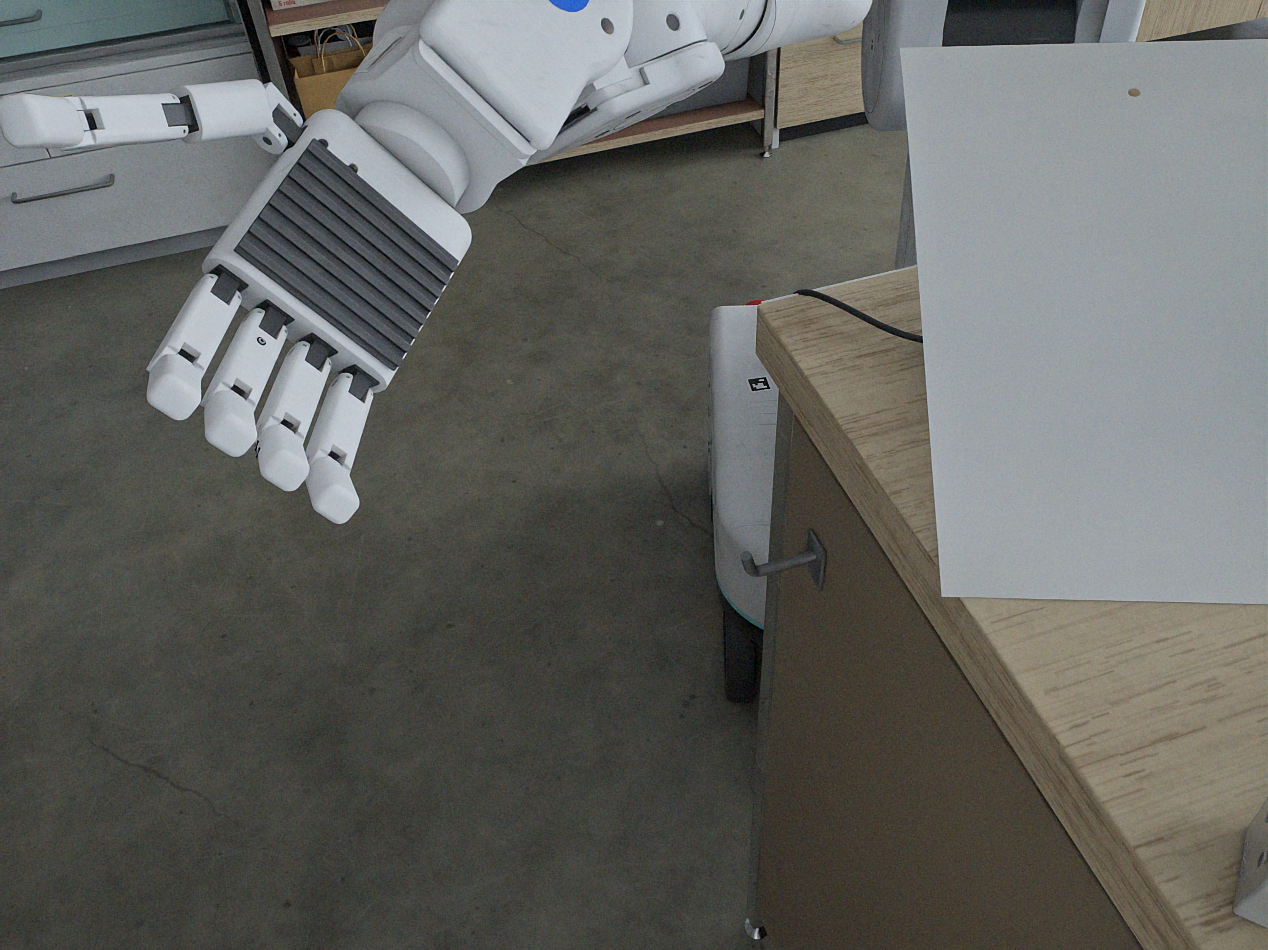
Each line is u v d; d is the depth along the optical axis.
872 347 0.632
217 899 1.389
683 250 2.407
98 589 1.777
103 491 1.943
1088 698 0.456
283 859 1.423
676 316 2.233
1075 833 0.448
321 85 2.266
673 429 1.986
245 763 1.529
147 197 2.339
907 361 0.621
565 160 2.725
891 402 0.596
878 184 2.567
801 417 0.641
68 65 2.138
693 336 2.182
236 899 1.387
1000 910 0.574
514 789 1.479
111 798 1.500
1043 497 0.514
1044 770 0.460
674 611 1.685
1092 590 0.494
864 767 0.734
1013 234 0.576
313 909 1.373
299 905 1.378
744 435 1.414
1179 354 0.540
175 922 1.370
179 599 1.753
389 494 1.901
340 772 1.512
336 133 0.406
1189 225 0.571
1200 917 0.389
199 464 1.982
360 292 0.401
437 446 1.985
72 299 2.388
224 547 1.830
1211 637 0.475
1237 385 0.531
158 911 1.381
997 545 0.506
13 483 1.970
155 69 2.170
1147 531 0.503
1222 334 0.543
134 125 0.346
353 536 1.833
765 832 1.091
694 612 1.682
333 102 2.297
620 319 2.235
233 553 1.819
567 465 1.932
